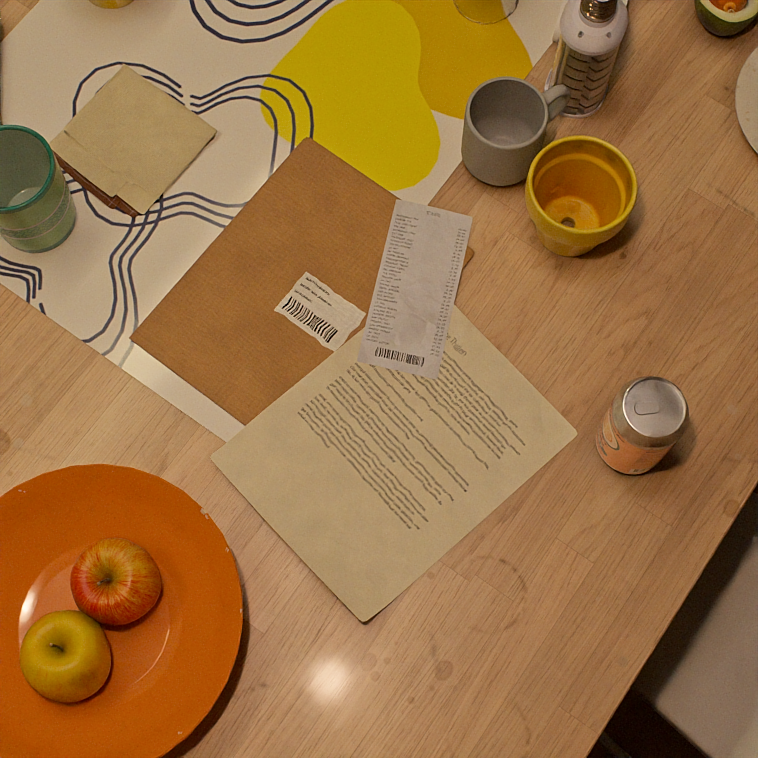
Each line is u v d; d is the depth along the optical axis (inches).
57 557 43.34
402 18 50.82
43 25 50.74
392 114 49.39
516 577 43.51
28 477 44.69
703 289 47.00
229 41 50.48
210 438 45.15
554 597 43.28
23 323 46.60
